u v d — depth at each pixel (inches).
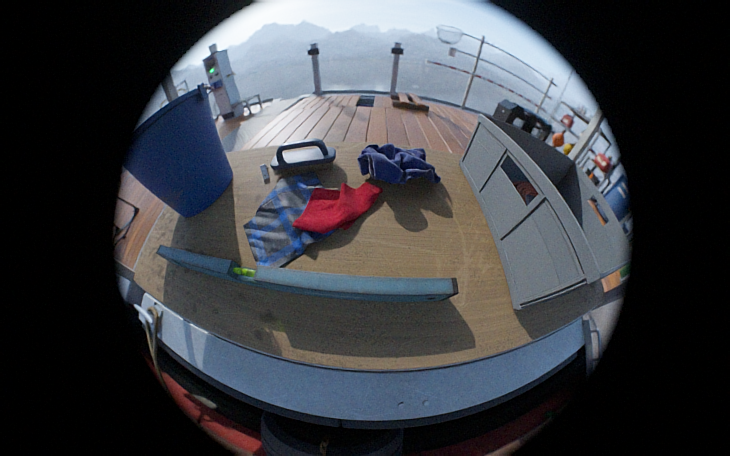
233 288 8.53
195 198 10.39
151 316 10.19
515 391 11.27
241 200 12.75
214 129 9.91
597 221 9.64
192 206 10.59
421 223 12.15
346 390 12.63
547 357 12.63
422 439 18.29
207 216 11.59
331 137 39.11
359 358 7.23
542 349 13.52
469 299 9.10
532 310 8.40
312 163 13.86
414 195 13.75
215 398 17.88
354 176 14.72
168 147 5.76
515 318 8.22
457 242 11.39
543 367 11.93
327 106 56.91
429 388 12.82
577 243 4.43
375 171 11.84
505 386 11.74
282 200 11.73
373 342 7.74
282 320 7.95
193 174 9.06
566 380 17.20
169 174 6.96
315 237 10.77
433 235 11.62
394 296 7.57
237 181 14.28
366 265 10.16
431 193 14.05
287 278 7.36
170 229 10.42
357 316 8.47
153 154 4.85
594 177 37.74
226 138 43.56
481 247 11.25
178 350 10.51
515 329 7.80
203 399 14.87
